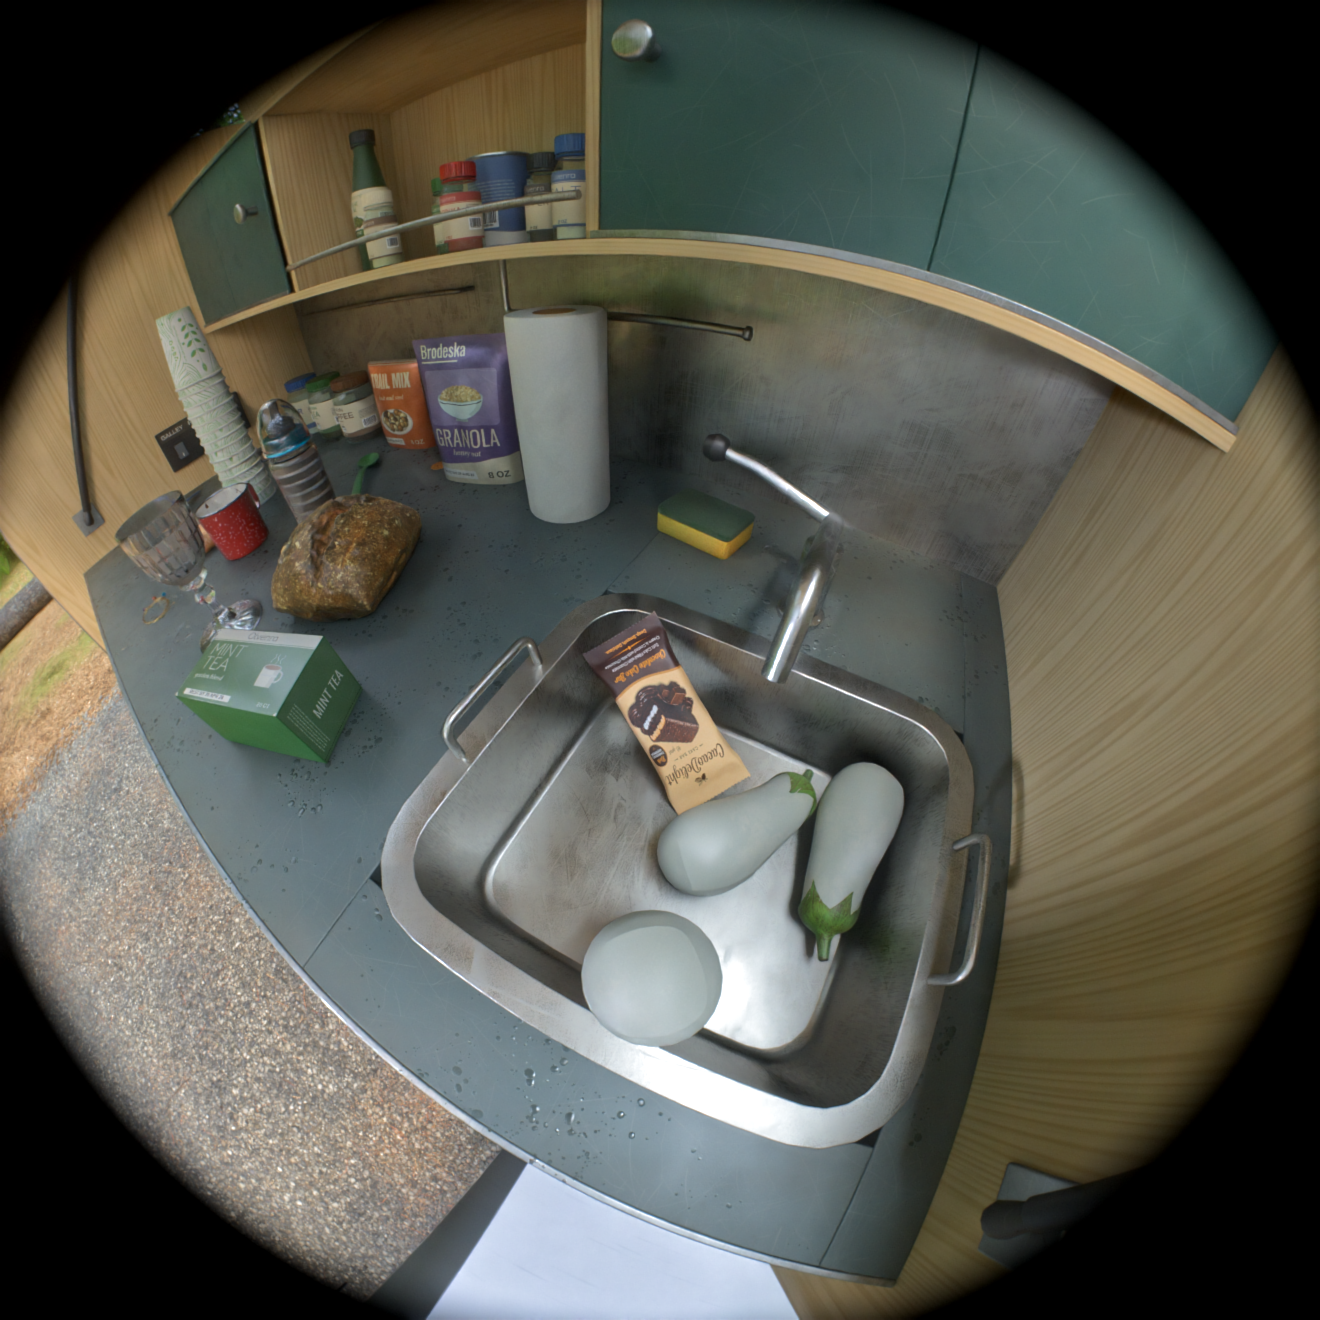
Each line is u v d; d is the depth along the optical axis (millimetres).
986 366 320
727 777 398
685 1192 142
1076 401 290
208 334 499
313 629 380
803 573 218
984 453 380
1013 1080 144
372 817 270
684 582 438
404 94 251
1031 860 238
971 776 305
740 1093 177
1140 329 129
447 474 561
